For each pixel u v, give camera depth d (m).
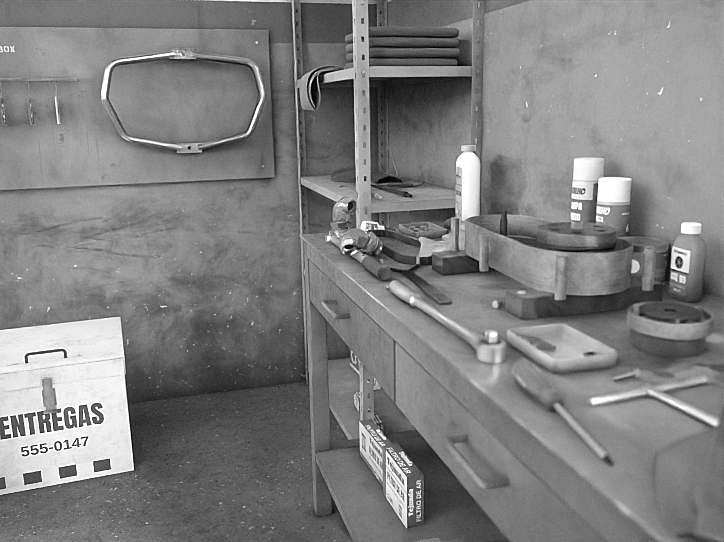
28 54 2.579
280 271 3.046
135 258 2.862
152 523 2.113
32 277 2.766
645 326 0.981
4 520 2.144
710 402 0.827
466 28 2.181
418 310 1.223
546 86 1.766
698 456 0.635
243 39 2.780
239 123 2.845
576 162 1.502
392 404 2.687
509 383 0.895
